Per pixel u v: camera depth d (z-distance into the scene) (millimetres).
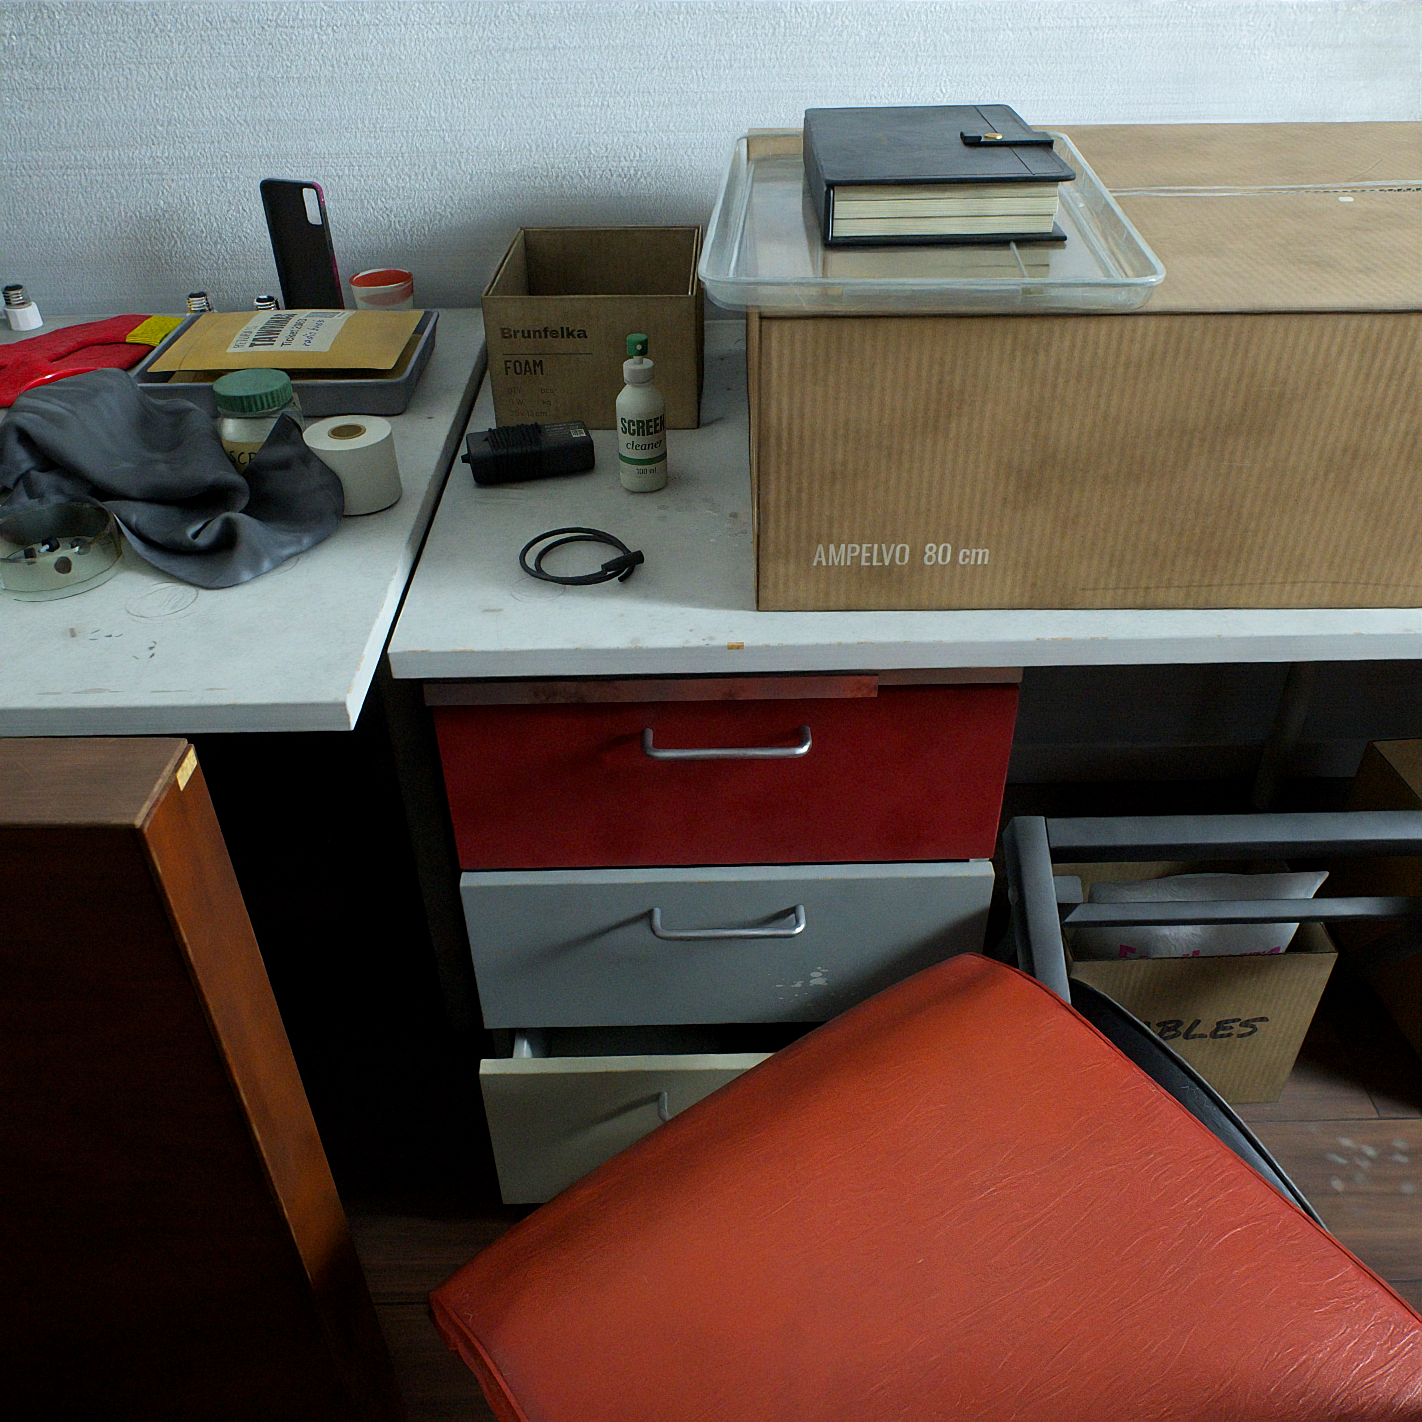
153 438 1064
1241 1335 752
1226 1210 817
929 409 847
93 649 876
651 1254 776
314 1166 913
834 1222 795
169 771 687
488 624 935
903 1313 759
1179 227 960
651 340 1170
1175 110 1376
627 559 973
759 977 1167
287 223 1363
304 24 1313
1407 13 1324
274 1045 834
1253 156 1142
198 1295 922
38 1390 1011
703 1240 782
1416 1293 1260
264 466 1034
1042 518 895
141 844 658
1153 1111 873
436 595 970
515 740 1017
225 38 1319
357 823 1676
